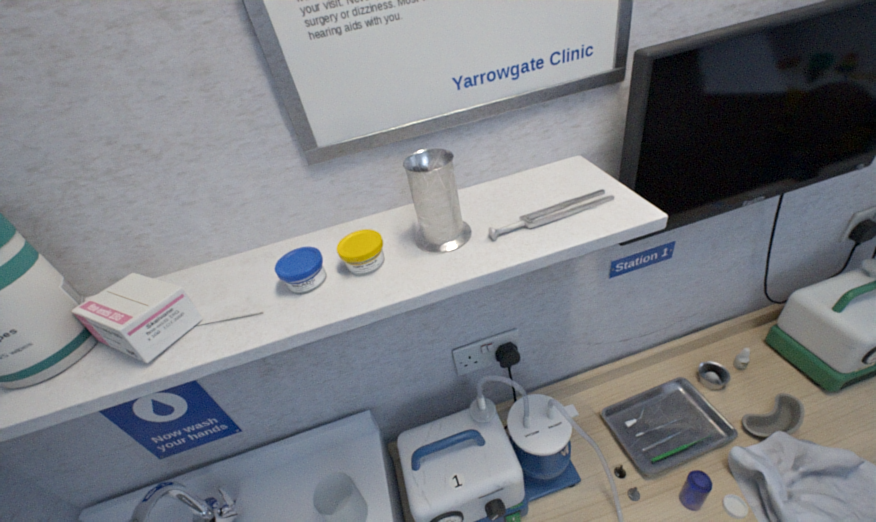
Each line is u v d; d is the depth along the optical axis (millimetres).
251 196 540
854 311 845
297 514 763
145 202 508
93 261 531
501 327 836
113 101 440
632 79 537
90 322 433
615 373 1006
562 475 849
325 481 803
